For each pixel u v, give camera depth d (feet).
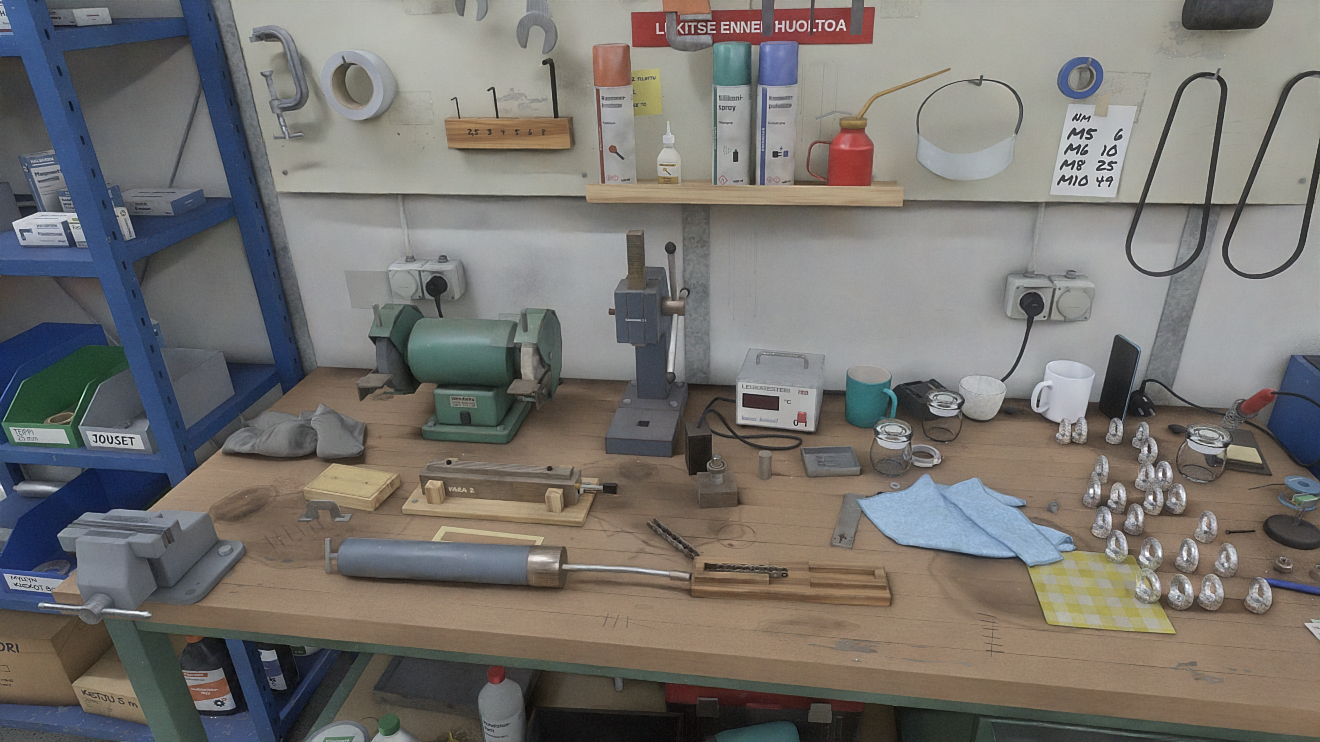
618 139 4.607
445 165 5.134
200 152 5.519
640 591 3.817
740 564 3.842
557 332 5.109
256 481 4.728
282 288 5.873
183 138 5.439
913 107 4.575
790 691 3.644
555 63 4.762
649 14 4.565
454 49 4.814
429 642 3.698
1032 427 5.027
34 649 6.195
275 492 4.623
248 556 4.125
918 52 4.449
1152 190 4.577
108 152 5.622
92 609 3.536
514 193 5.146
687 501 4.438
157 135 5.512
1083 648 3.436
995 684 3.311
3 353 5.639
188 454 4.988
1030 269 4.945
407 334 5.052
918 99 4.553
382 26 4.819
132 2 5.141
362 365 6.074
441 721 5.926
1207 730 3.388
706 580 3.773
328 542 3.956
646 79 4.722
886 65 4.501
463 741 5.768
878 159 4.725
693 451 4.590
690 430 4.596
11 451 5.123
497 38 4.750
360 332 5.951
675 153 4.616
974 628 3.553
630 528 4.241
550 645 3.592
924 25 4.388
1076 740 3.445
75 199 4.256
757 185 4.526
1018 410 5.215
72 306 6.236
